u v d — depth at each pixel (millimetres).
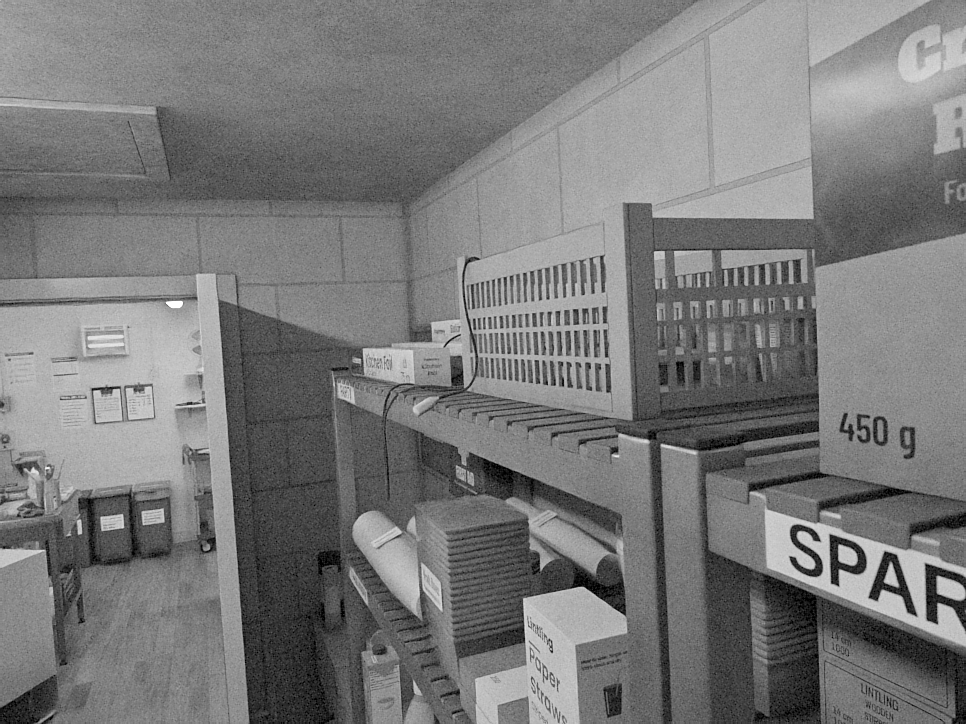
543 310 709
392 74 1218
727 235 608
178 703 3555
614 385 596
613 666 572
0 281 1975
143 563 5878
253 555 2254
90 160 1639
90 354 6040
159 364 6355
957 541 251
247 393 2248
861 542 289
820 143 345
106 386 6153
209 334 1459
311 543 2337
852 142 329
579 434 527
